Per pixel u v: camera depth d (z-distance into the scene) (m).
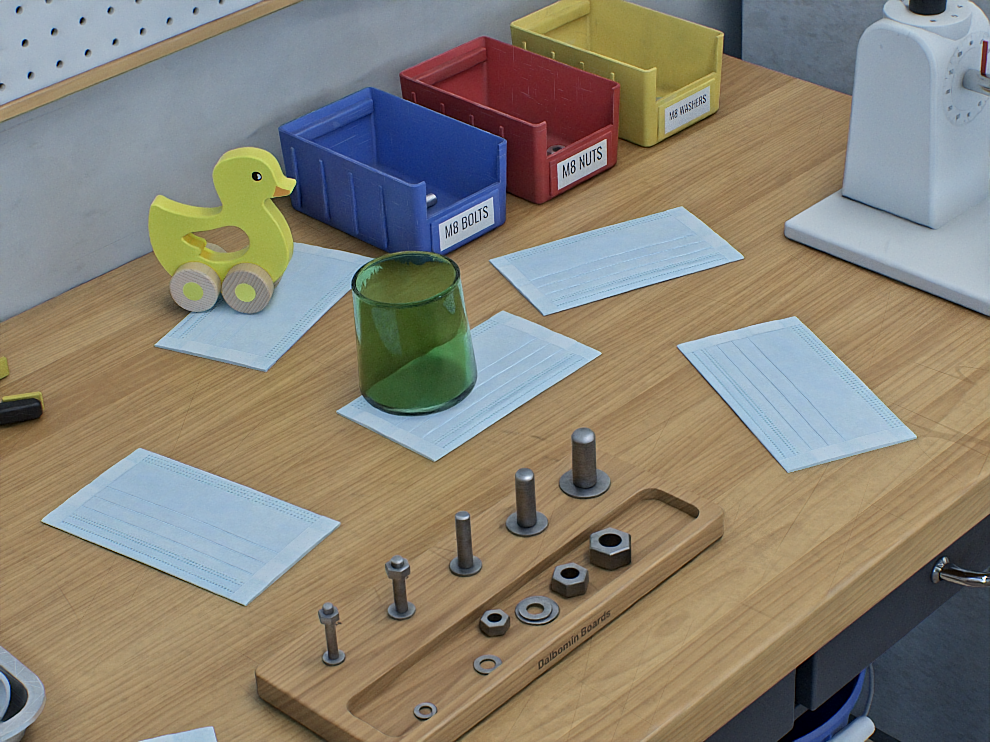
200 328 1.574
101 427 1.470
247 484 1.403
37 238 1.606
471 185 1.708
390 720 1.180
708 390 1.473
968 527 1.382
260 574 1.314
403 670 1.213
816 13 2.006
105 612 1.294
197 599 1.300
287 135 1.688
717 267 1.620
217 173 1.539
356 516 1.366
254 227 1.558
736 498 1.363
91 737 1.197
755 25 2.068
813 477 1.379
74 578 1.324
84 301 1.622
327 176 1.674
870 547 1.312
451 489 1.387
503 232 1.684
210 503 1.379
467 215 1.651
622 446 1.420
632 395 1.473
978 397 1.450
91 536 1.358
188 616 1.286
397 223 1.633
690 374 1.492
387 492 1.387
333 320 1.580
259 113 1.726
